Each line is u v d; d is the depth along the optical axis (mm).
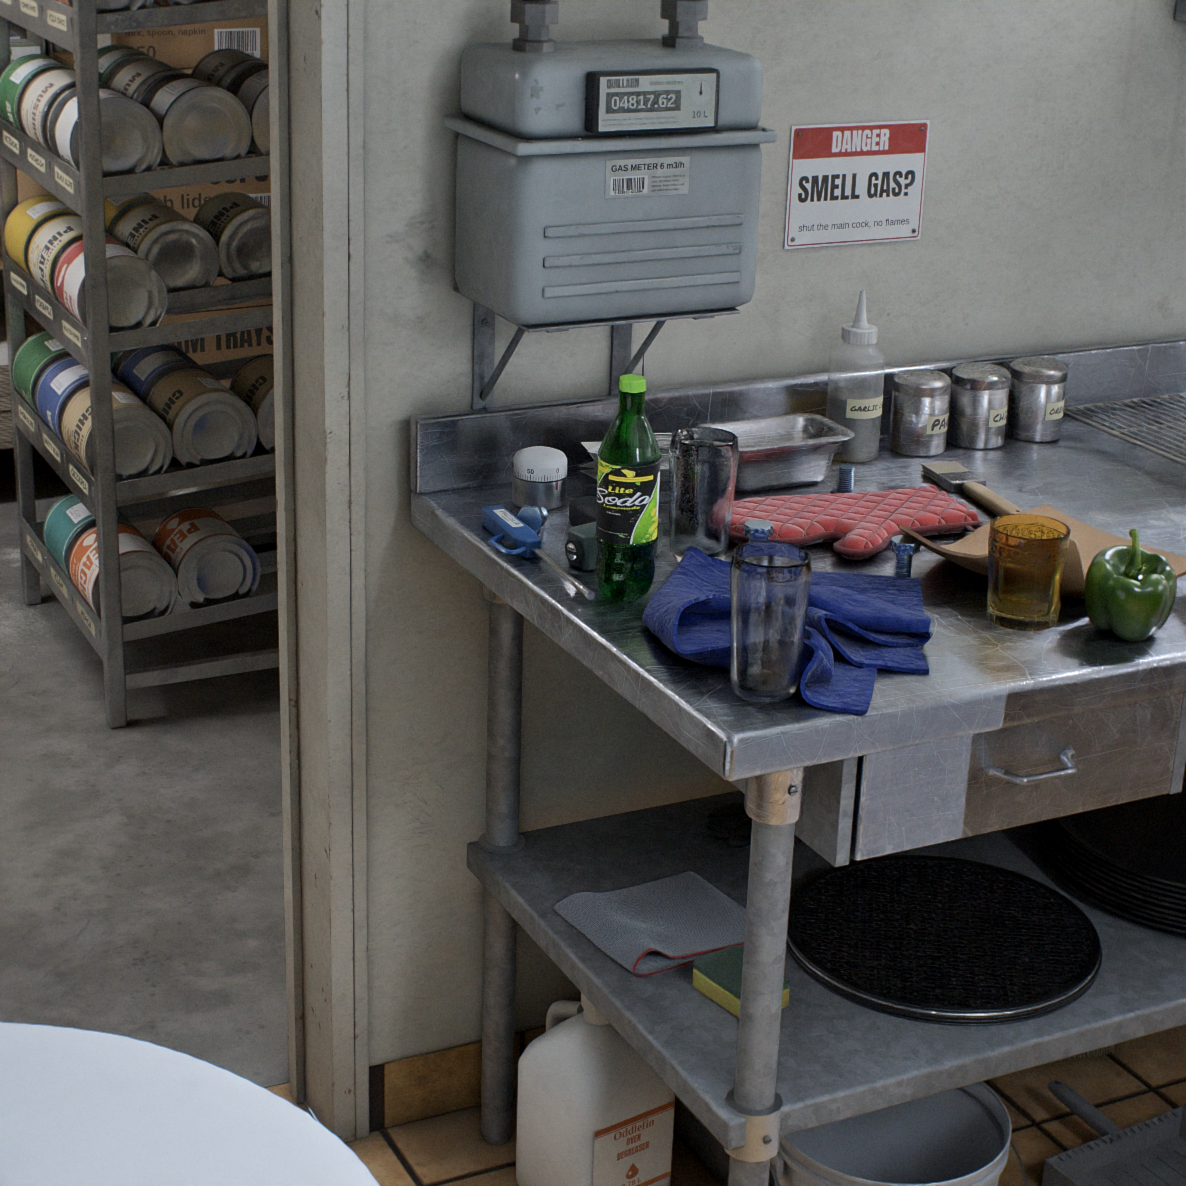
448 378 2573
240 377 4127
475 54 2362
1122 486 2672
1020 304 2907
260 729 4051
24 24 3924
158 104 3804
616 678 2140
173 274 4067
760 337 2744
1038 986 2421
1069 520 2512
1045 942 2507
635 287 2386
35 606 4584
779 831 2085
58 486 5320
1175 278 3011
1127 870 2556
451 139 2475
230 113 3803
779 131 2658
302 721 2728
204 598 4088
